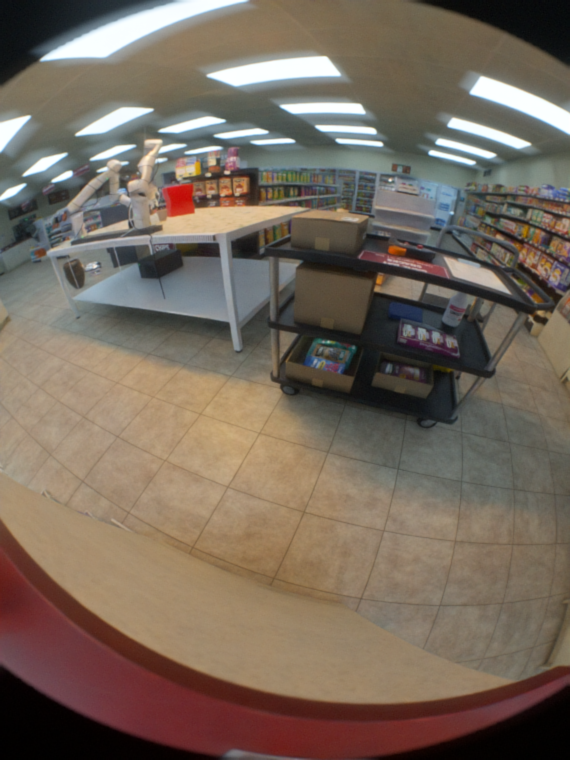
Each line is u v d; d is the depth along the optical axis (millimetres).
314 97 1814
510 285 771
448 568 706
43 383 1356
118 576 201
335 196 5529
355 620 379
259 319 1948
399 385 1183
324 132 3939
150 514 859
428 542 806
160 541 778
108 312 2071
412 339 922
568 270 1490
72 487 877
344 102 1927
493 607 514
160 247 2760
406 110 1853
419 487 1001
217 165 1866
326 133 4034
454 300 1002
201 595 290
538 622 355
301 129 3749
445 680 63
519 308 613
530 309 597
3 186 1841
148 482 968
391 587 675
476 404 1367
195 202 2407
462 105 1181
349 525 884
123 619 103
